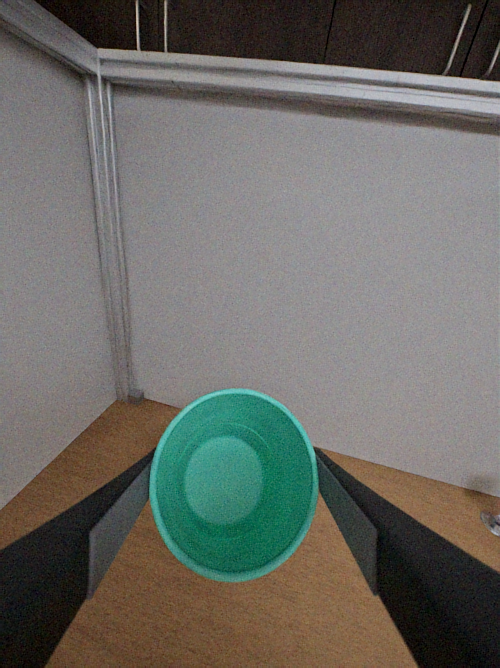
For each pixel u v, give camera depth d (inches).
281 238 16.76
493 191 13.44
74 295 17.48
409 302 16.64
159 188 17.15
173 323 21.35
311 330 18.93
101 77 14.36
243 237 17.27
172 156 16.17
